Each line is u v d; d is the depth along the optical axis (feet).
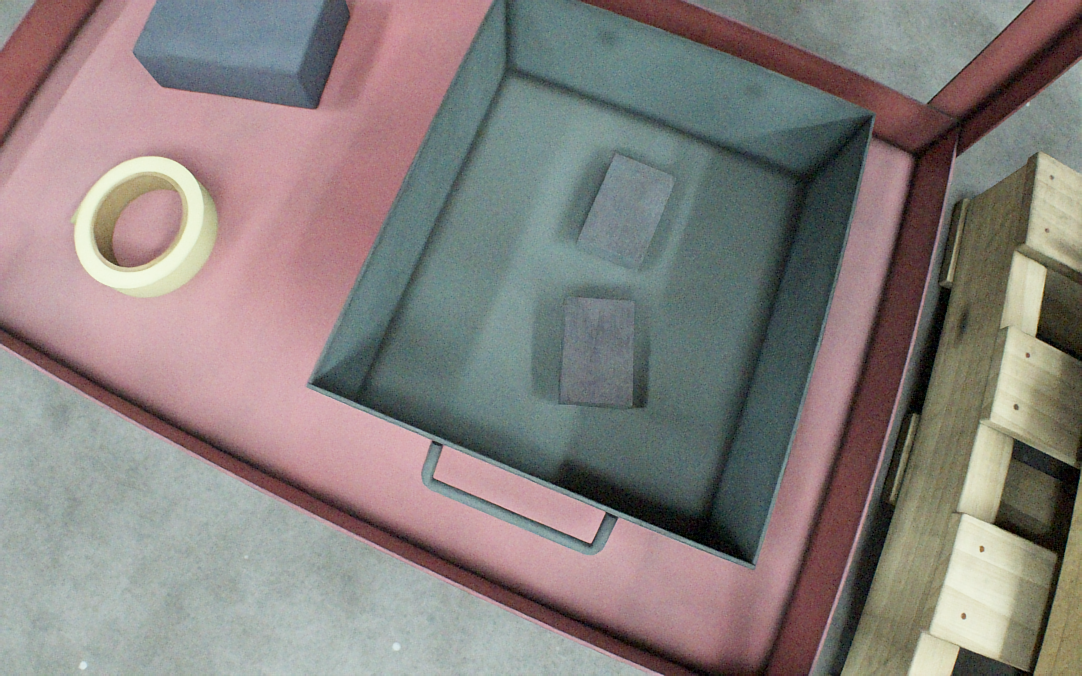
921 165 1.548
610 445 1.397
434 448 1.141
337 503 1.374
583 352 1.381
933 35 2.223
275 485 1.291
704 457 1.393
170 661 1.697
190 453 1.215
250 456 1.395
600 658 1.721
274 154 1.567
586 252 1.501
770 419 1.218
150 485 1.812
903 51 2.200
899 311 1.386
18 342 1.396
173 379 1.433
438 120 1.238
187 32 1.465
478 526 1.367
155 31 1.467
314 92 1.545
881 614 1.601
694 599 1.336
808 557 1.339
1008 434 1.506
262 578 1.758
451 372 1.431
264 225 1.523
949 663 1.390
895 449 1.856
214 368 1.440
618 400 1.358
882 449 1.232
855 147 1.286
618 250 1.437
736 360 1.445
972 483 1.492
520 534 1.364
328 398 1.427
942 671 1.386
